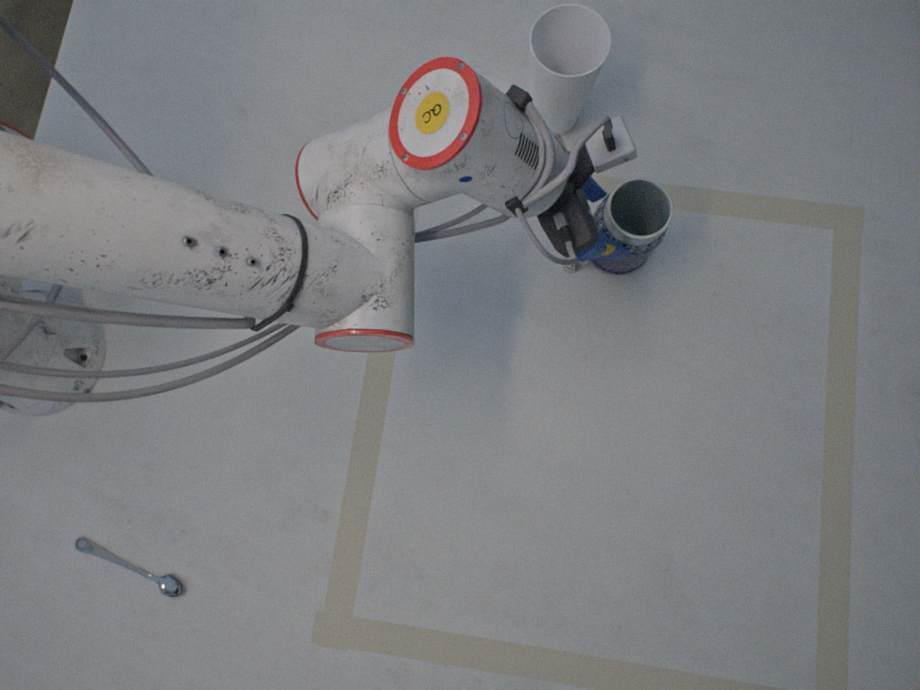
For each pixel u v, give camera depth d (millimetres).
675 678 725
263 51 885
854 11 876
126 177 390
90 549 762
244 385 798
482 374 794
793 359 790
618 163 567
